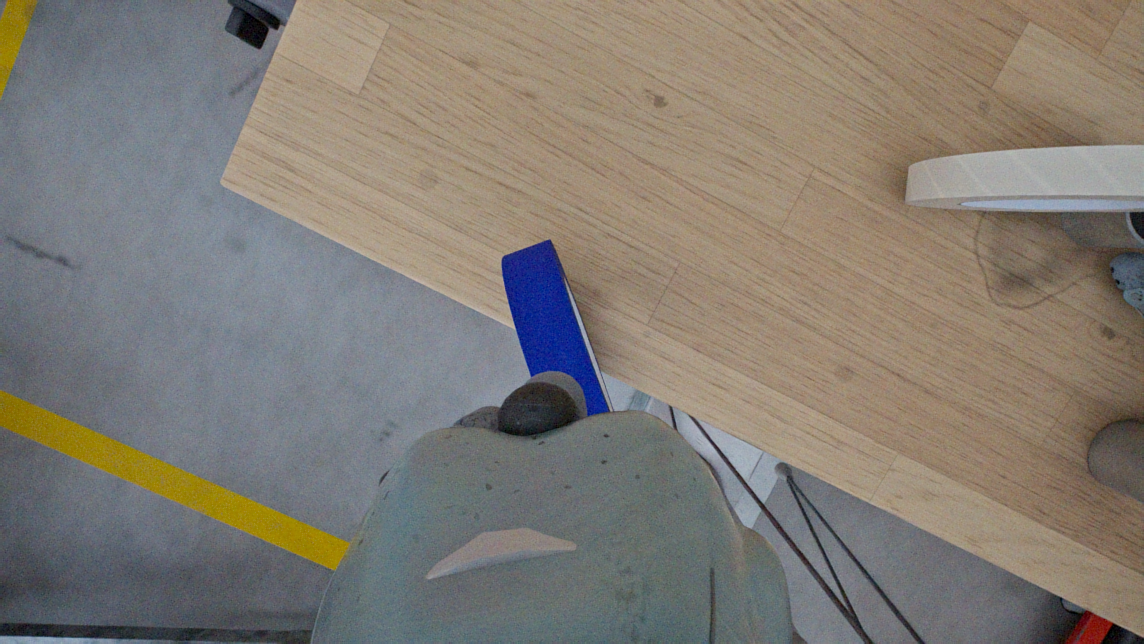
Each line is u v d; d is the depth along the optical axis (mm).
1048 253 346
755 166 333
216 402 1248
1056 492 368
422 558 82
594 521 81
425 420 1270
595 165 330
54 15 1132
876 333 349
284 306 1225
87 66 1147
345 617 82
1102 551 375
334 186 326
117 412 1243
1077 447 364
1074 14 328
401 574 81
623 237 336
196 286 1213
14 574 1284
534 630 69
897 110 332
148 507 1275
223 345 1232
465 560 78
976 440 361
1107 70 333
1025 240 345
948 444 361
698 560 81
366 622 78
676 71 324
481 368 1259
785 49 325
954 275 346
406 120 322
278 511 1287
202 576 1301
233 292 1217
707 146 330
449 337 1247
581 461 92
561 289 236
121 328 1219
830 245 341
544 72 322
